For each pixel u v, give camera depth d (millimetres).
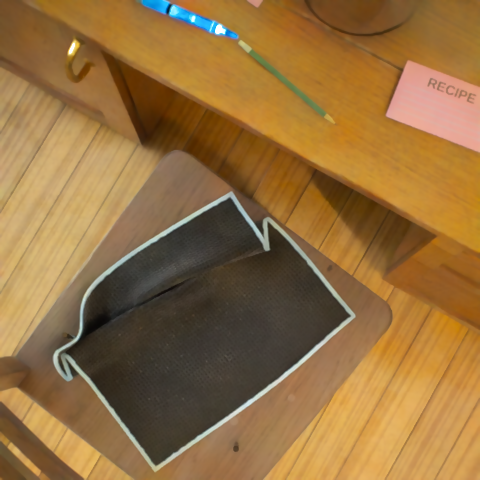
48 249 1927
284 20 1205
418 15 1205
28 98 1954
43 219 1933
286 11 1206
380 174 1188
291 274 1461
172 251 1464
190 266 1440
